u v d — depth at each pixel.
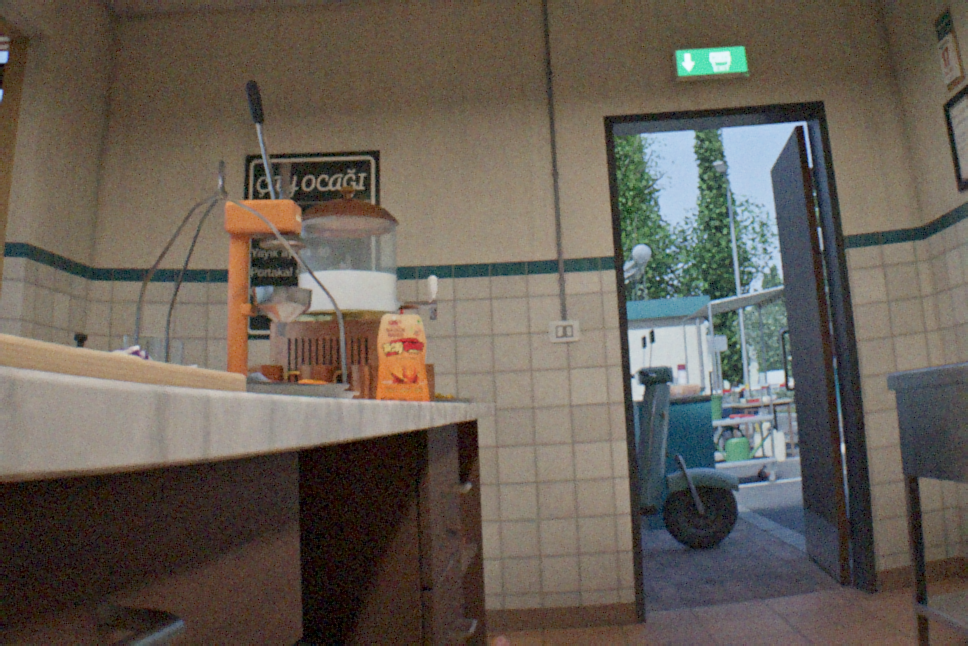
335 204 2.454
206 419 0.401
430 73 4.178
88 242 3.865
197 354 3.717
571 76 4.139
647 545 5.099
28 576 0.276
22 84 3.602
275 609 0.545
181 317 3.783
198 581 0.429
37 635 0.272
